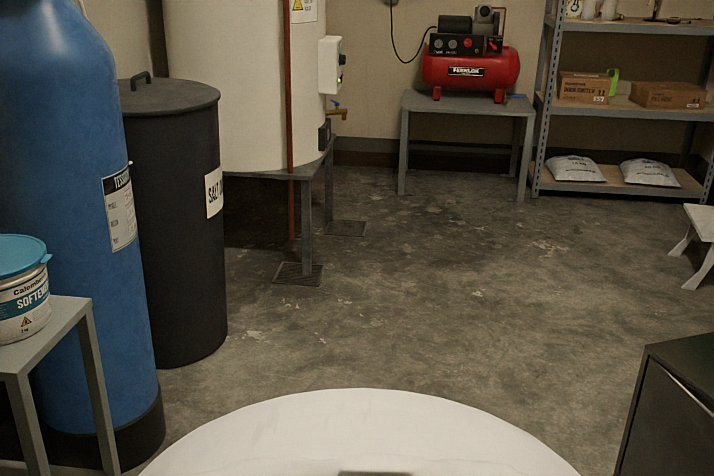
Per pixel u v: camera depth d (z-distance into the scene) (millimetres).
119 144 1472
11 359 1116
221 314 2231
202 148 1926
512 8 3684
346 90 3983
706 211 2870
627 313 2545
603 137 3924
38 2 1297
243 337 2331
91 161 1401
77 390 1589
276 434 79
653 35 3659
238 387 2068
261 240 3097
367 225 3292
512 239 3172
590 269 2891
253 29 2385
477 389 2085
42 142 1334
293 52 2489
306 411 85
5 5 1282
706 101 3666
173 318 2070
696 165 3913
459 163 4090
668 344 1525
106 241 1485
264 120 2534
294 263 2873
